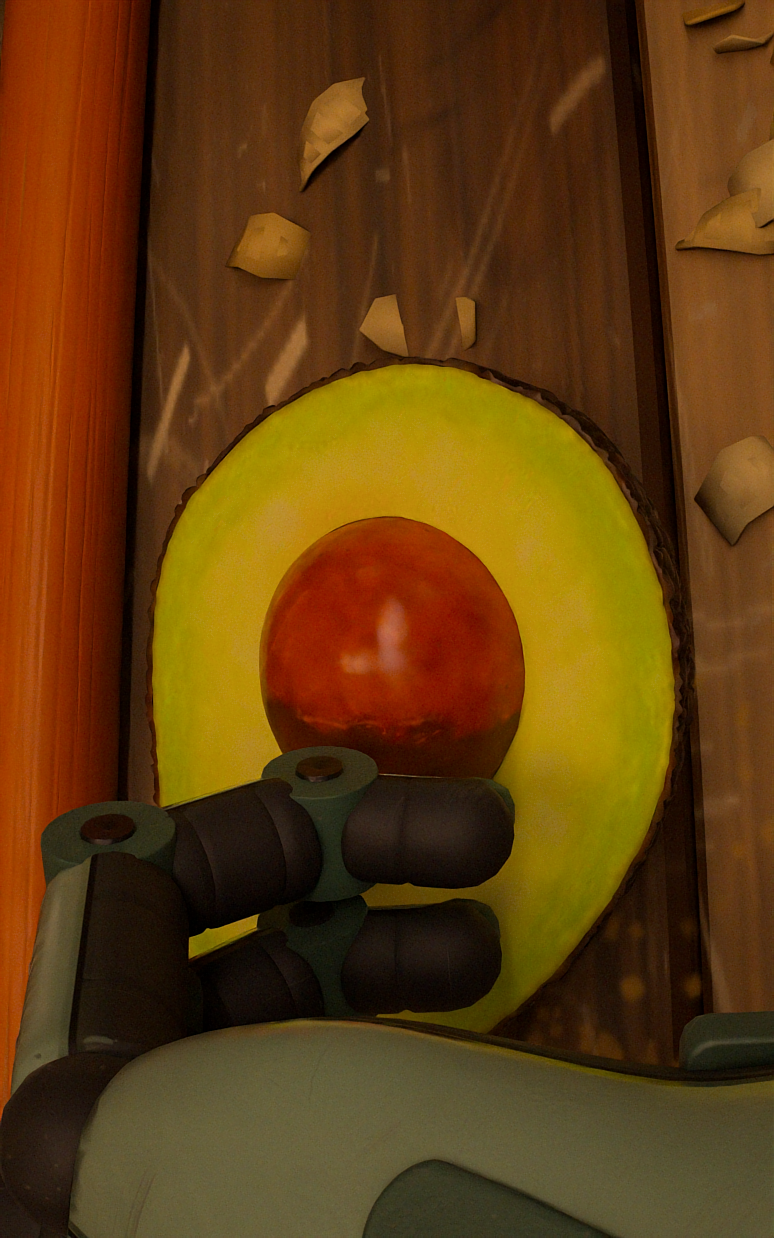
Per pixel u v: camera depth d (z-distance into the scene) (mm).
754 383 233
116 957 153
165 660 227
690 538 235
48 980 152
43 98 271
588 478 198
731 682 231
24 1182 133
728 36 239
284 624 205
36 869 259
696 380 237
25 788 260
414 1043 121
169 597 225
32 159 270
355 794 183
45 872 174
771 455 229
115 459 272
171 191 286
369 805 183
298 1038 124
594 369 245
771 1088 108
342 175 269
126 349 275
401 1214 110
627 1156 107
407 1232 110
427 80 263
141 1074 130
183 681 226
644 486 240
